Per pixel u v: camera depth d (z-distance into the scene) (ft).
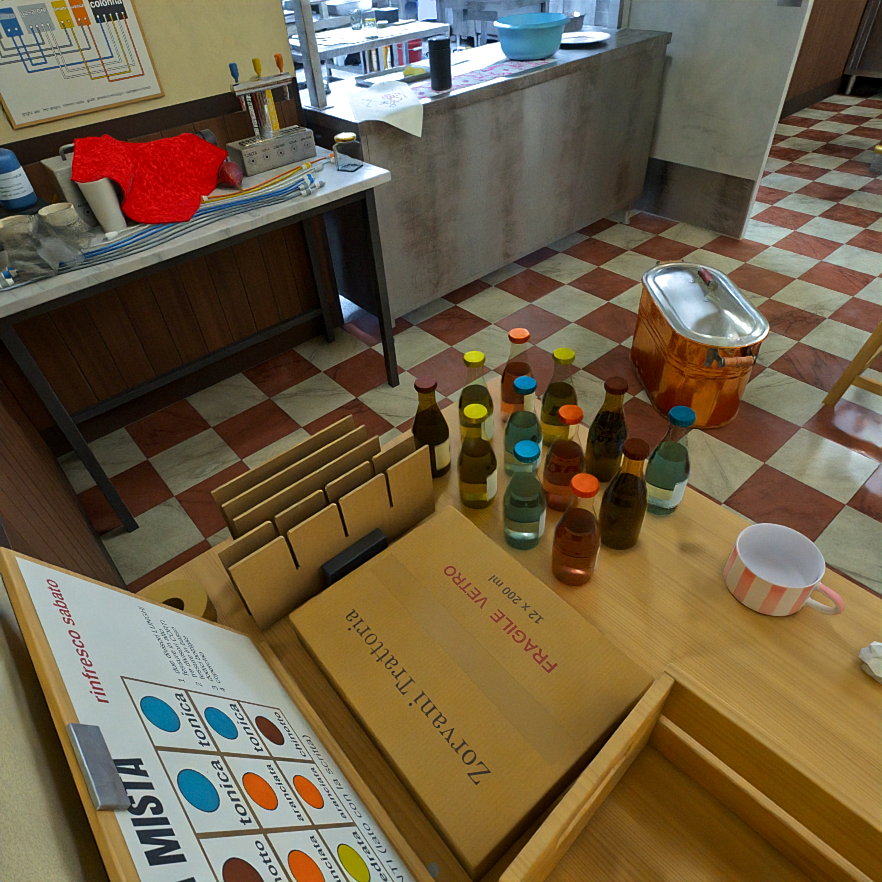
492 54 8.678
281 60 5.817
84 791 1.089
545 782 1.774
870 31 15.268
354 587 2.330
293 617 2.249
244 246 7.419
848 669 2.159
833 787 1.457
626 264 9.853
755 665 2.193
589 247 10.411
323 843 1.516
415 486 2.613
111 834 1.038
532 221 9.096
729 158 9.616
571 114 8.523
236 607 2.529
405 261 7.835
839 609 2.183
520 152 8.233
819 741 1.988
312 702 2.202
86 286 4.668
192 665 1.786
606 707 1.925
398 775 1.937
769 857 1.737
